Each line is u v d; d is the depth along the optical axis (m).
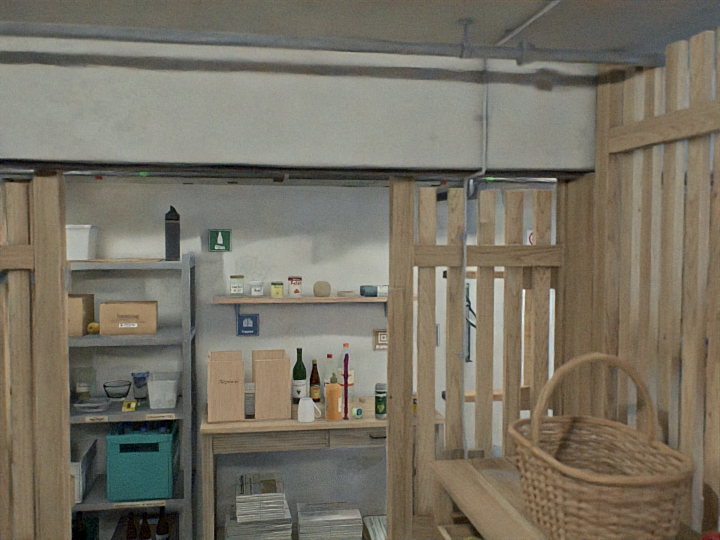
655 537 1.319
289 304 3.766
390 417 1.856
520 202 1.930
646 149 1.592
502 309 3.968
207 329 3.705
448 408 1.925
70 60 1.555
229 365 3.312
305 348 3.798
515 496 1.547
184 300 3.256
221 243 3.684
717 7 1.380
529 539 1.329
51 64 1.550
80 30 1.333
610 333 1.734
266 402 3.356
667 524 1.206
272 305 3.750
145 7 1.387
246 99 1.623
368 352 3.852
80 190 3.556
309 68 1.648
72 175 2.989
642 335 1.612
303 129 1.652
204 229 3.679
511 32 1.529
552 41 1.627
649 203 1.581
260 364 3.341
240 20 1.467
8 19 1.473
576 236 1.870
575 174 1.822
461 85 1.712
